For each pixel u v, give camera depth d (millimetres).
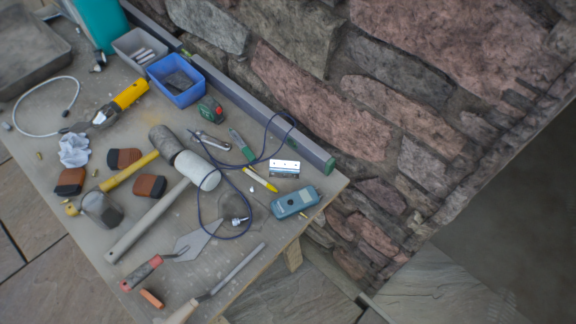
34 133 1024
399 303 1528
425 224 886
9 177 1828
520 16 443
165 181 941
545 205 1780
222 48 1093
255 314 1503
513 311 1515
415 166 772
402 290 1557
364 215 1112
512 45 471
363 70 731
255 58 984
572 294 1554
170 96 1045
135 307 782
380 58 649
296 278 1584
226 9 961
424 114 666
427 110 663
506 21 458
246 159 987
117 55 1196
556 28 419
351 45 684
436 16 519
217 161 976
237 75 1106
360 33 656
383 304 1526
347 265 1509
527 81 488
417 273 1596
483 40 493
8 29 1258
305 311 1511
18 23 1273
